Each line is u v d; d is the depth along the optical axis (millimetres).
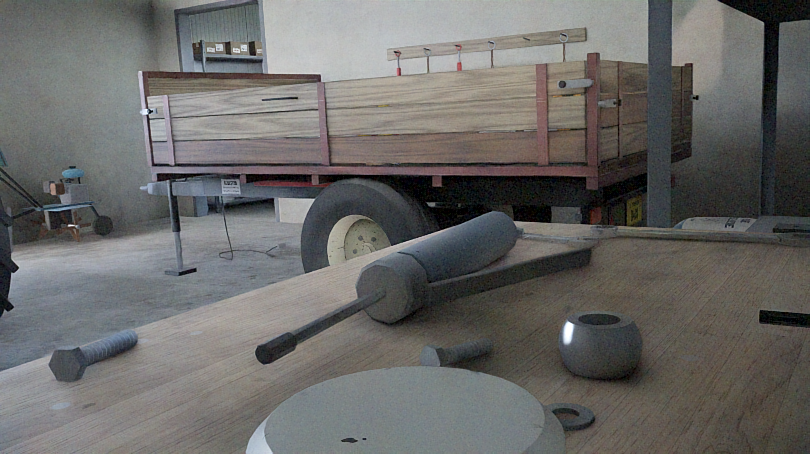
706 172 5105
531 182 3327
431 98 3138
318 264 3656
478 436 167
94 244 6645
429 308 682
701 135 5083
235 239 6520
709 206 5131
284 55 7057
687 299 667
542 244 962
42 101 7007
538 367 515
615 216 5515
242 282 4796
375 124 3323
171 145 4113
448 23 6025
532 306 671
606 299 681
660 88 1108
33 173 6968
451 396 191
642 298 678
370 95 3312
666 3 1083
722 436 397
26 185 6917
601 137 2798
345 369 531
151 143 4227
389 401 189
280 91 3607
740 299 659
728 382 471
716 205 5104
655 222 1145
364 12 6465
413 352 561
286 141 3639
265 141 3718
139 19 7857
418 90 3167
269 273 5029
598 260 849
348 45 6619
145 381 528
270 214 8072
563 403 444
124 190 7805
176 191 5000
